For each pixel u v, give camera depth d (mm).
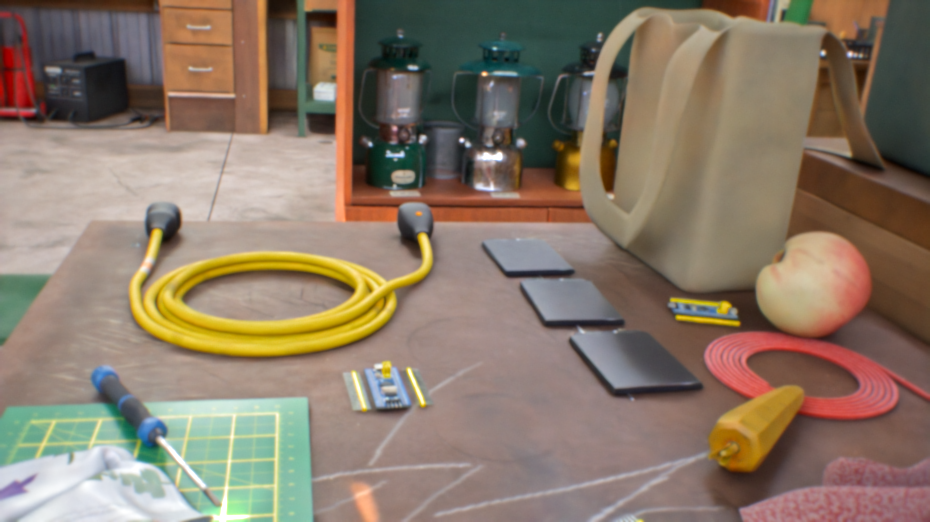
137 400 505
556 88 2367
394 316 687
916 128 809
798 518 381
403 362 612
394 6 2217
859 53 3549
